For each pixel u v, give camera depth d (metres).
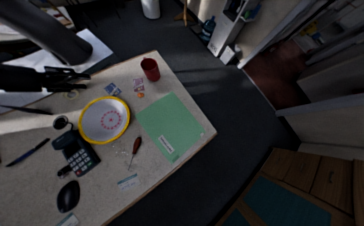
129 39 1.360
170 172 0.366
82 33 0.535
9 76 0.156
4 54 0.919
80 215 0.260
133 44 1.347
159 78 0.472
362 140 0.788
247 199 0.865
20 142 0.277
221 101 1.375
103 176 0.311
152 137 0.382
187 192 0.947
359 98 0.688
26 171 0.261
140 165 0.350
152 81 0.463
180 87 0.488
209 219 0.904
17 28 0.285
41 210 0.244
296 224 0.504
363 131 0.757
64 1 1.154
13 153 0.266
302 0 0.664
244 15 0.985
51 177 0.271
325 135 1.042
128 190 0.316
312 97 1.727
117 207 0.292
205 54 1.593
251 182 1.007
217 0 1.261
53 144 0.262
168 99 0.446
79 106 0.359
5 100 0.351
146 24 1.527
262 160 1.240
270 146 1.336
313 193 0.572
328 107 0.891
